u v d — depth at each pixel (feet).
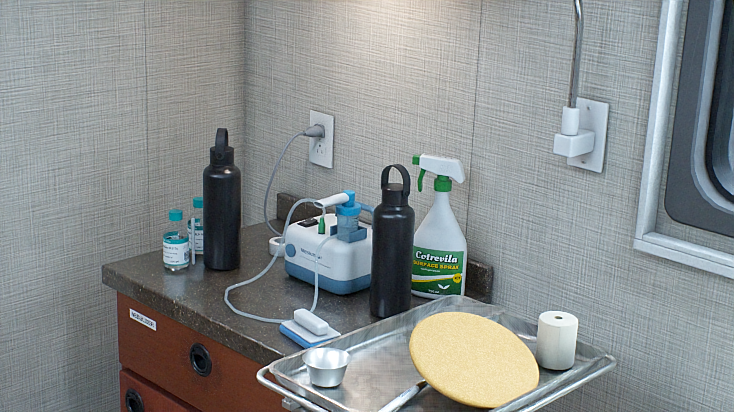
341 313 6.710
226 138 7.199
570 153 6.151
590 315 6.591
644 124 6.092
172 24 7.797
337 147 7.816
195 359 6.840
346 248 6.847
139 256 7.475
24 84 7.101
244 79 8.375
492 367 5.498
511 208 6.846
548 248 6.709
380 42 7.336
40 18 7.070
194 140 8.181
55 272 7.603
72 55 7.295
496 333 5.718
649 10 5.937
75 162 7.506
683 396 6.256
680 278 6.123
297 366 5.626
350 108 7.651
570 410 6.833
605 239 6.413
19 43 7.008
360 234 6.916
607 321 6.515
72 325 7.807
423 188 7.323
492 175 6.899
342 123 7.734
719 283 5.964
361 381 5.552
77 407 8.008
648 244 6.053
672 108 5.956
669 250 5.970
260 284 7.093
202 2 7.934
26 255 7.410
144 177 7.941
